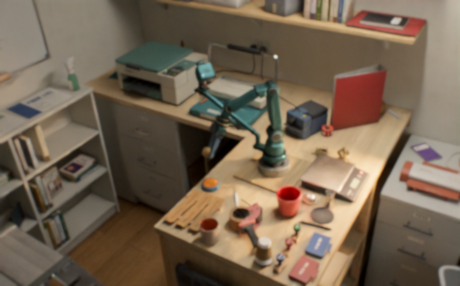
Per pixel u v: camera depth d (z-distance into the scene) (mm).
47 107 2598
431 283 2430
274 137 2069
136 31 3391
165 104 2798
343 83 2343
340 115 2449
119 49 3290
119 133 3054
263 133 2502
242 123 2204
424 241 2317
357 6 2532
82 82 3076
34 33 2652
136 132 2954
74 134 2922
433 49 2438
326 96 2823
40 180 2676
